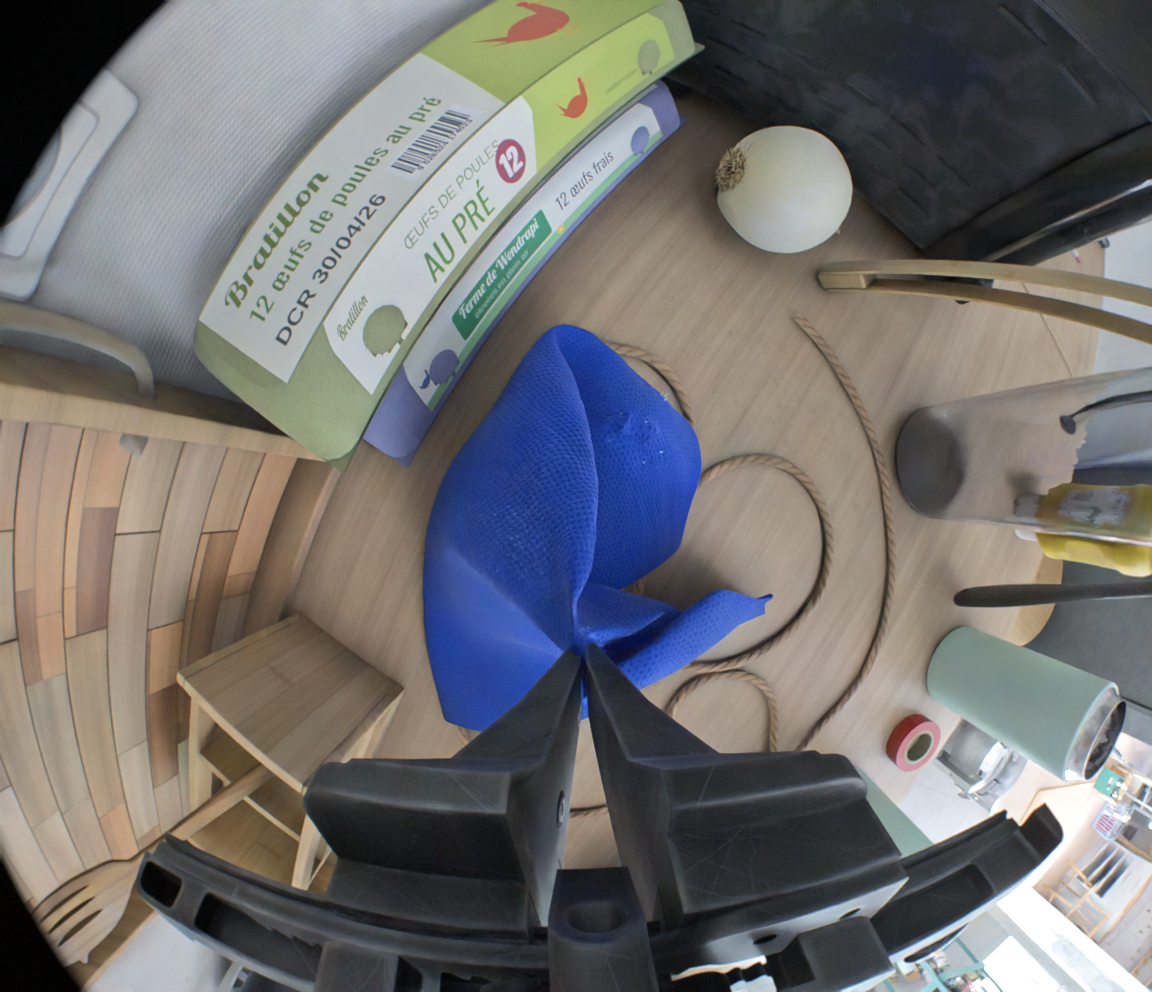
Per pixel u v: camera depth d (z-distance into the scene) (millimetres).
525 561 132
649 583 270
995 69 79
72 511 55
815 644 296
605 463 187
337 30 54
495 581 142
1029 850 51
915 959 163
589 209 203
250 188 88
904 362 283
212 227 83
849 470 285
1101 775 2020
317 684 190
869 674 309
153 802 116
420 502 239
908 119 142
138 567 104
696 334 256
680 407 260
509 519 139
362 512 232
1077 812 2043
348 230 96
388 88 85
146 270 61
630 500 194
